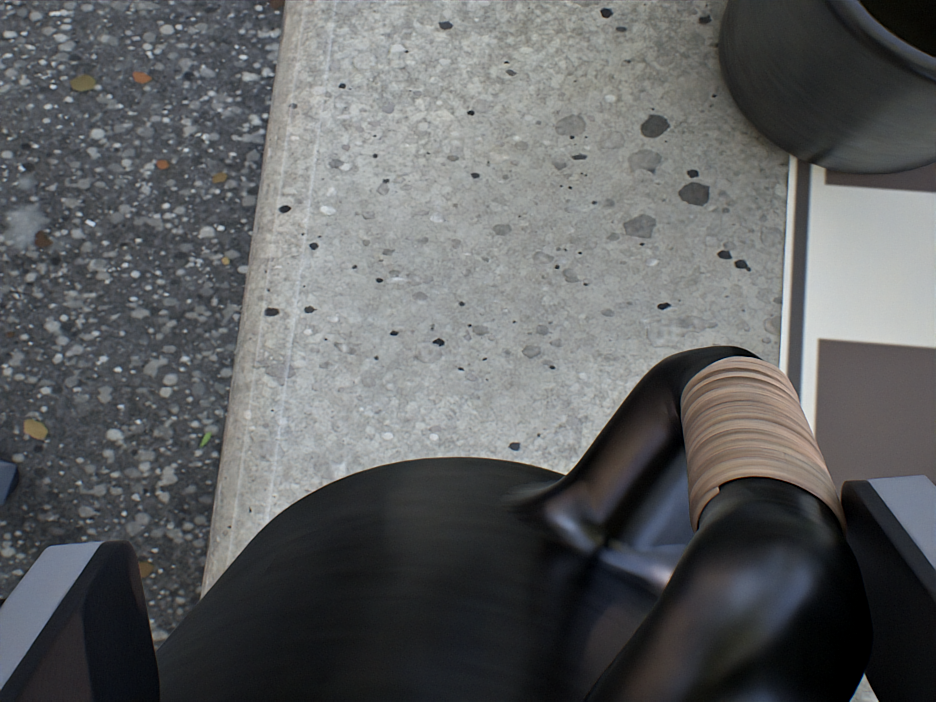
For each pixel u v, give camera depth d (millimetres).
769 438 125
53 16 1166
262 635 140
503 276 367
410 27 384
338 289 367
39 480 1077
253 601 152
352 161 375
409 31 384
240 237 1119
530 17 384
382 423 359
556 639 139
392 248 370
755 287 365
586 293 366
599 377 361
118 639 117
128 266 1115
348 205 373
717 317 364
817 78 305
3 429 1087
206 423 1085
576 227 370
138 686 121
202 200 1127
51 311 1108
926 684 100
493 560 154
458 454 357
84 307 1108
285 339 365
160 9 1165
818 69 300
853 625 102
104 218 1125
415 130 377
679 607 102
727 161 374
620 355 362
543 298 366
